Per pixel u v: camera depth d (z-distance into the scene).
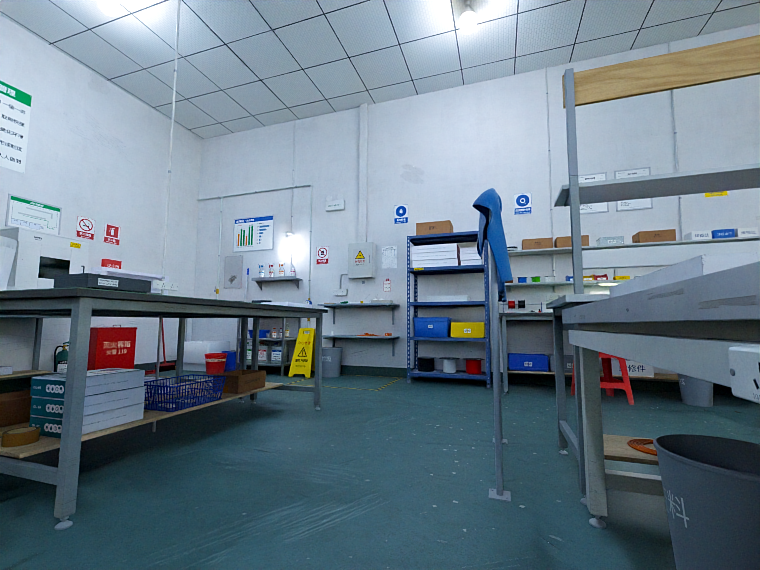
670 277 0.789
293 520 1.204
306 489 1.429
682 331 0.557
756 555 0.725
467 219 4.367
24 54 3.712
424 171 4.600
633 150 3.857
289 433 2.158
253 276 5.318
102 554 1.026
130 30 3.715
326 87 4.581
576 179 1.401
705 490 0.782
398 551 1.042
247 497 1.362
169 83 4.525
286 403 2.971
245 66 4.218
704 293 0.402
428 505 1.307
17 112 3.642
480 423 2.395
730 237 3.336
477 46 3.899
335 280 4.874
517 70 4.264
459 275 4.338
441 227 4.104
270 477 1.539
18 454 1.303
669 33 3.725
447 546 1.067
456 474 1.578
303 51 3.982
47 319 3.835
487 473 1.591
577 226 1.385
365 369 4.621
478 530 1.150
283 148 5.347
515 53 4.008
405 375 4.445
